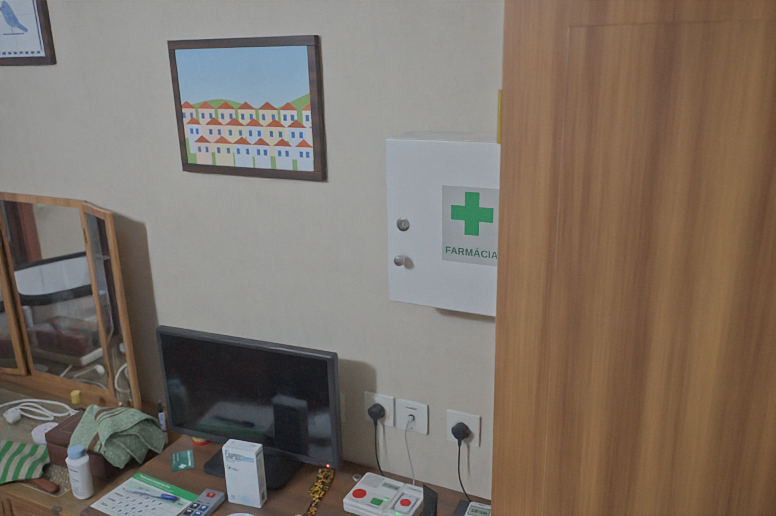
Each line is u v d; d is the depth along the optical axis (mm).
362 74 1423
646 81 662
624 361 752
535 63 708
